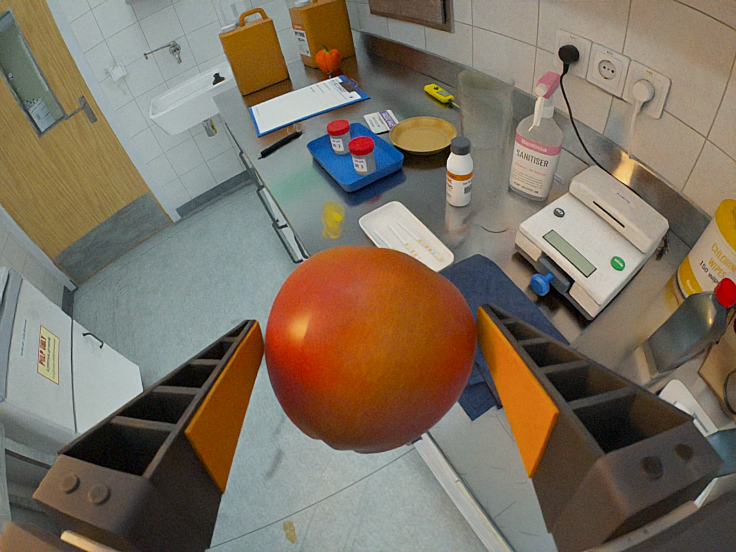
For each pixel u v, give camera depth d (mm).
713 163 357
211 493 62
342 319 85
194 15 1369
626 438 56
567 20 473
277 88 1070
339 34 1071
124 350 1620
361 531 1009
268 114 941
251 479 1169
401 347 83
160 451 50
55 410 734
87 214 1759
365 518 1037
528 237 471
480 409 393
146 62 1406
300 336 88
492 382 389
